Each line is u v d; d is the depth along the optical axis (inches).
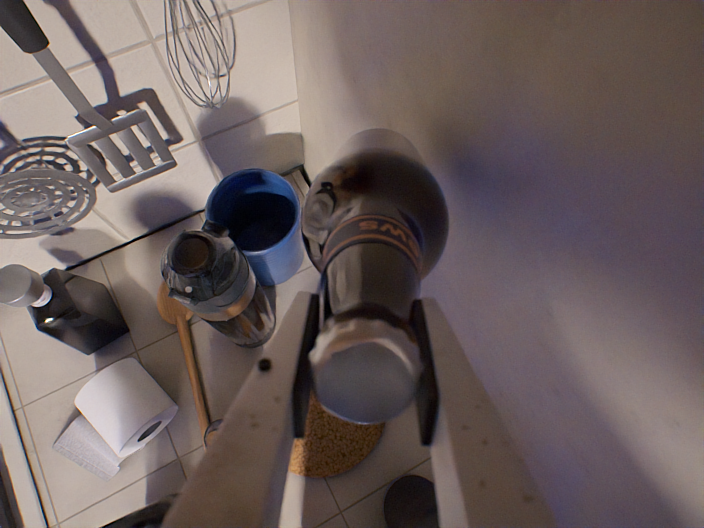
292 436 3.34
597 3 5.84
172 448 22.23
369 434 22.42
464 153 10.40
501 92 8.30
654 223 6.56
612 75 6.11
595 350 9.24
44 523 20.82
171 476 21.83
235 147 22.78
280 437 2.77
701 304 6.46
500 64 7.99
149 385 21.05
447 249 13.75
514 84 7.90
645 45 5.52
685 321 6.85
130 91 16.76
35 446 21.99
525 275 10.38
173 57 16.39
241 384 23.33
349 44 13.50
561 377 10.98
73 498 21.36
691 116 5.41
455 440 2.79
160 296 24.20
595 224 7.64
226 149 22.56
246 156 23.91
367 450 22.18
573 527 14.61
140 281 24.82
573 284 8.92
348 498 21.86
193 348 23.80
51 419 22.41
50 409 22.55
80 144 16.02
